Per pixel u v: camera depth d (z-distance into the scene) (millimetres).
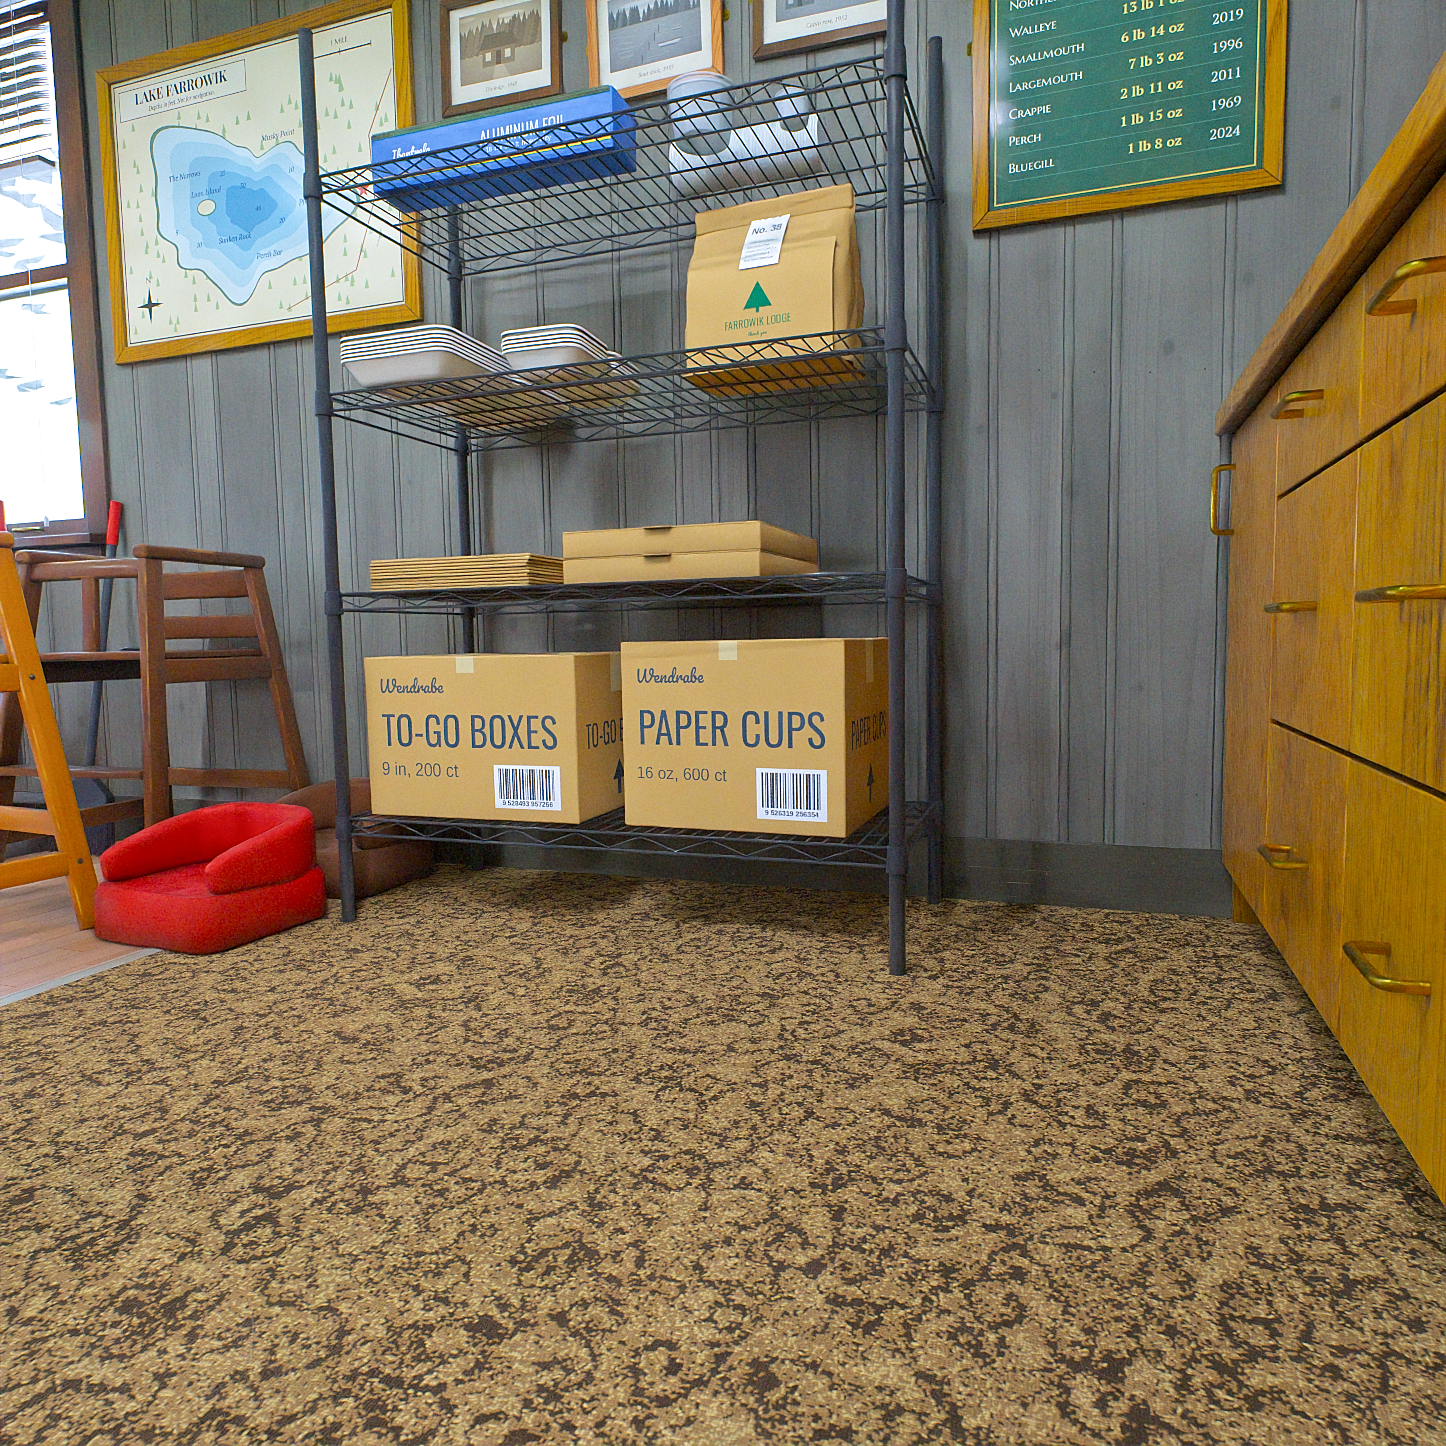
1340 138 1653
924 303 1898
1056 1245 846
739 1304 778
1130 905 1857
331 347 2360
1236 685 1647
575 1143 1033
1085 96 1767
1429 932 748
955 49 1842
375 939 1761
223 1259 847
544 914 1904
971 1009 1383
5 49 2571
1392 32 1617
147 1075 1215
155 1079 1204
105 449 2612
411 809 1860
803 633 2032
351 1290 803
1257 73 1676
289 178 2347
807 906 1928
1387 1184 930
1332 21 1643
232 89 2380
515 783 1783
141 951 1705
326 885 2037
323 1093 1158
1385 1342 725
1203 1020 1330
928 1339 736
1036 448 1853
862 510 1971
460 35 2167
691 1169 978
